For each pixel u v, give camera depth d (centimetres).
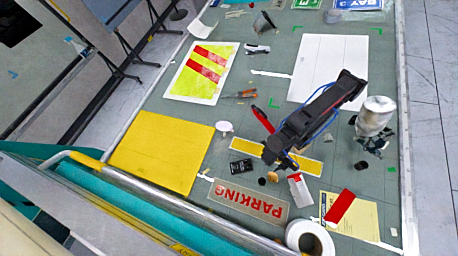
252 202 75.3
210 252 54.9
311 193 73.9
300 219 65.5
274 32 127.3
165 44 304.1
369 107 59.8
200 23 145.7
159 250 41.0
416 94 172.6
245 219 74.4
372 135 67.1
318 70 101.3
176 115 109.4
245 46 114.0
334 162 77.7
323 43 110.4
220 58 123.8
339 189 72.5
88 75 246.3
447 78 173.7
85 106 251.9
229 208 77.7
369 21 113.2
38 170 62.7
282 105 97.0
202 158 90.3
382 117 58.3
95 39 244.1
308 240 66.7
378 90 89.5
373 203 67.0
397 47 98.3
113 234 44.9
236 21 143.5
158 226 61.8
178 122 104.6
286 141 52.2
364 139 79.7
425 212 129.7
